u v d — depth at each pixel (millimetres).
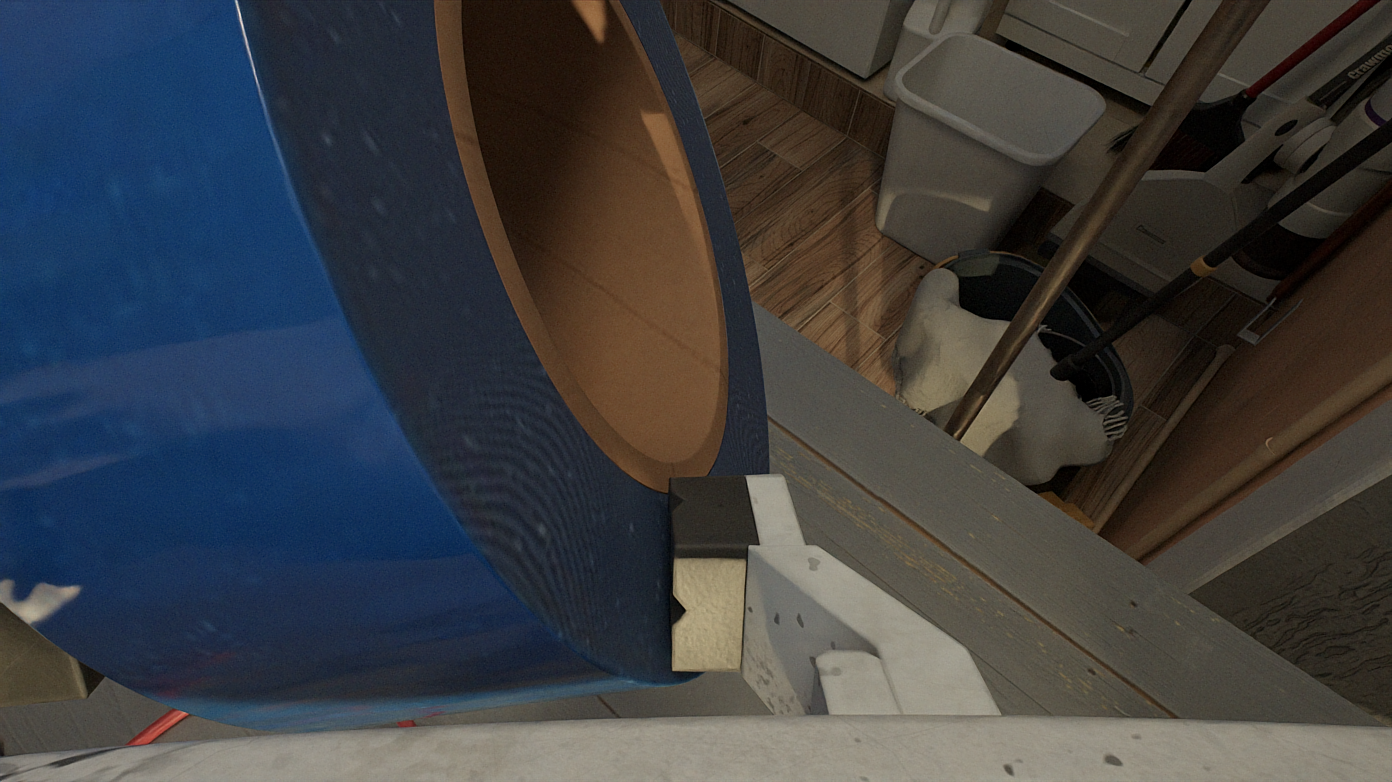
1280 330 1483
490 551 70
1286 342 1339
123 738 451
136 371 66
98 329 66
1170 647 510
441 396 69
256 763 54
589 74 147
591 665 82
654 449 133
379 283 65
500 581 71
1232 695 497
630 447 102
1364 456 674
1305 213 1637
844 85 2078
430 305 70
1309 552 715
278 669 85
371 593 74
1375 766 56
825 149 2136
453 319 73
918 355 1528
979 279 1612
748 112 2203
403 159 72
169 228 62
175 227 62
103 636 83
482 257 80
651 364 154
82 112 63
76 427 70
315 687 88
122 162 63
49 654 91
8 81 66
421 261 70
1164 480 1359
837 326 1803
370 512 68
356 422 64
